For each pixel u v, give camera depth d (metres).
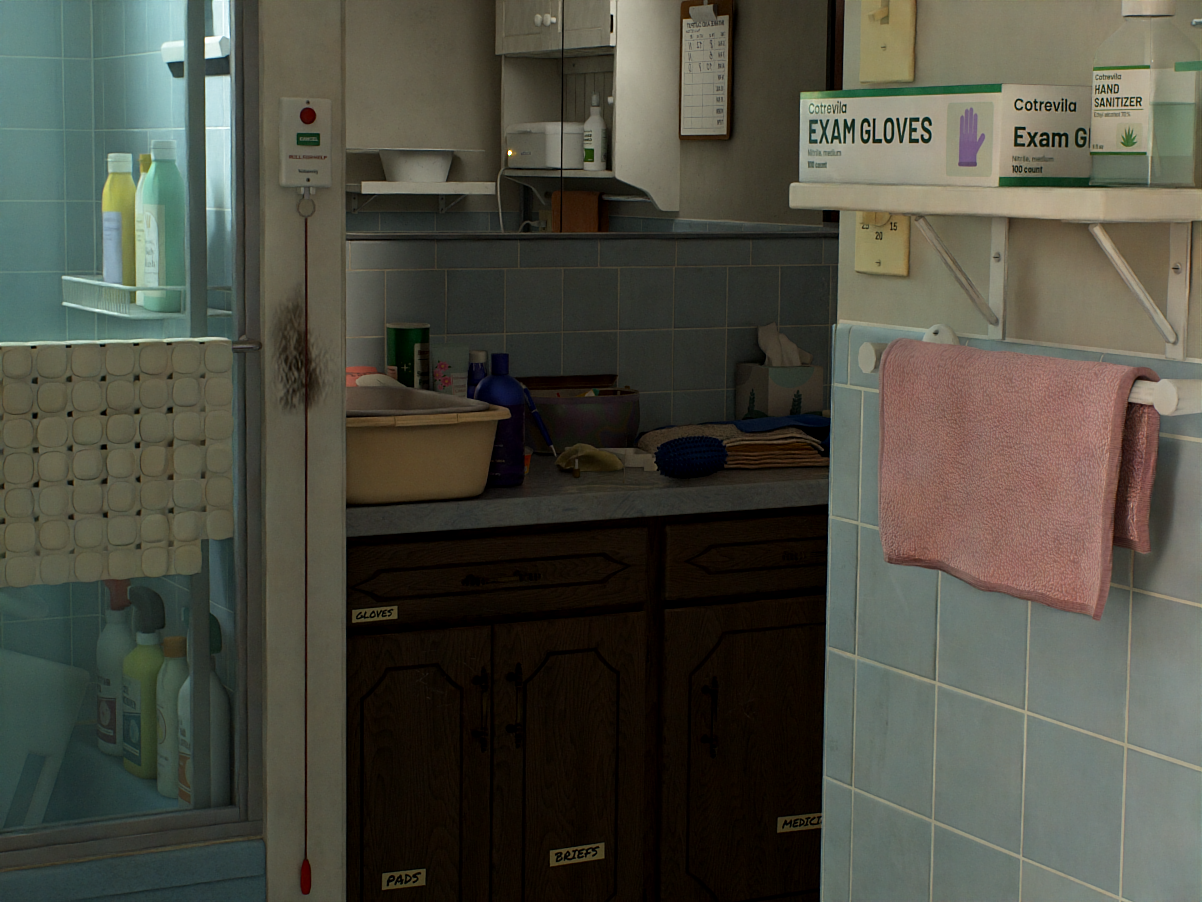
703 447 3.653
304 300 3.131
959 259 1.814
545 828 3.527
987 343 1.783
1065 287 1.707
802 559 3.692
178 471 3.020
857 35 1.919
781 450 3.849
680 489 3.565
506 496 3.455
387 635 3.375
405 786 3.411
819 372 4.217
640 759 3.592
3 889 3.026
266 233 3.097
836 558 1.970
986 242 1.784
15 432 2.917
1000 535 1.656
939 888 1.866
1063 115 1.563
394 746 3.396
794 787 3.731
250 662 3.168
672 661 3.600
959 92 1.579
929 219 1.845
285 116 3.075
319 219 3.129
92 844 3.092
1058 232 1.711
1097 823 1.695
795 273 4.318
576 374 4.128
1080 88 1.567
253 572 3.156
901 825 1.907
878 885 1.939
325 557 3.185
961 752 1.832
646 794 3.628
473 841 3.473
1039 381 1.614
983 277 1.789
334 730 3.218
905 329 1.878
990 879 1.808
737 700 3.663
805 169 1.750
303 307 3.132
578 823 3.553
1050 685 1.734
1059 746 1.728
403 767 3.406
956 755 1.838
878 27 1.883
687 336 4.225
